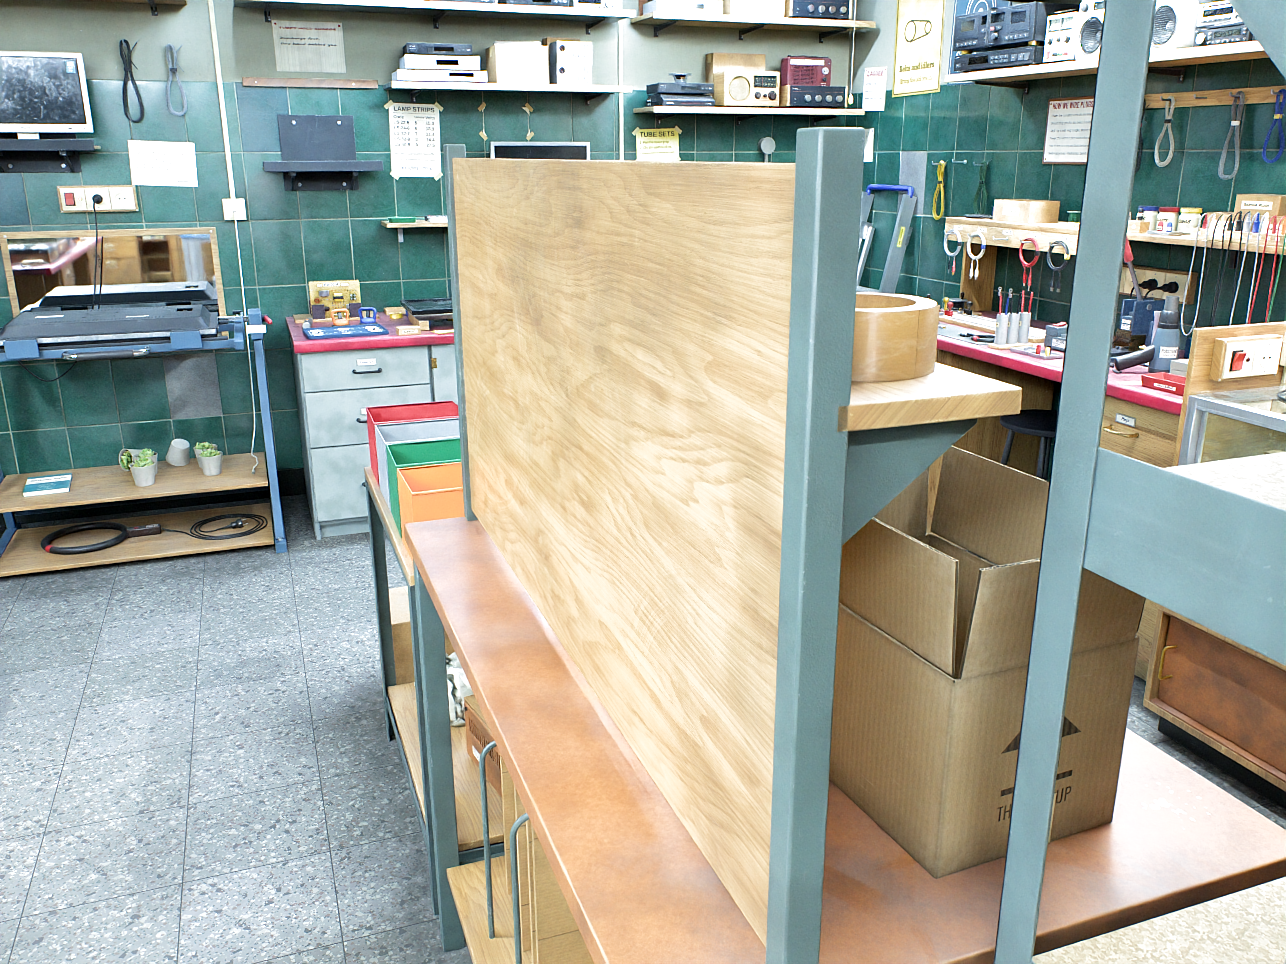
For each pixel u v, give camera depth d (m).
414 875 2.251
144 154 4.180
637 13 4.702
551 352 1.220
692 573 0.877
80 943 2.059
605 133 4.801
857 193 0.615
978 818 0.922
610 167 0.960
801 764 0.721
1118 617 0.920
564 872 0.936
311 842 2.359
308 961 2.012
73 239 4.167
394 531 2.130
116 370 4.363
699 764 0.909
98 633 3.391
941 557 0.850
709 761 0.886
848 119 5.173
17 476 4.141
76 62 3.920
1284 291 3.094
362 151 4.461
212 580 3.811
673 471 0.893
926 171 4.634
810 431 0.649
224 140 4.257
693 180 0.789
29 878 2.244
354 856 2.312
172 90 4.155
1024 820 0.721
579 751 1.123
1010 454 4.032
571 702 1.223
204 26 4.133
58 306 4.213
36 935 2.080
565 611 1.287
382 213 4.559
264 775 2.614
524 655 1.338
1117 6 0.572
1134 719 2.865
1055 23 3.496
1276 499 0.625
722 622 0.828
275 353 4.564
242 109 4.259
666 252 0.854
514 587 1.548
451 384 4.196
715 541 0.823
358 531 4.280
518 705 1.217
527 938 1.768
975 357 3.514
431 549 1.697
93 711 2.916
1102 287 0.604
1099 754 0.965
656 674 0.991
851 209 0.617
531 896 1.656
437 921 2.116
